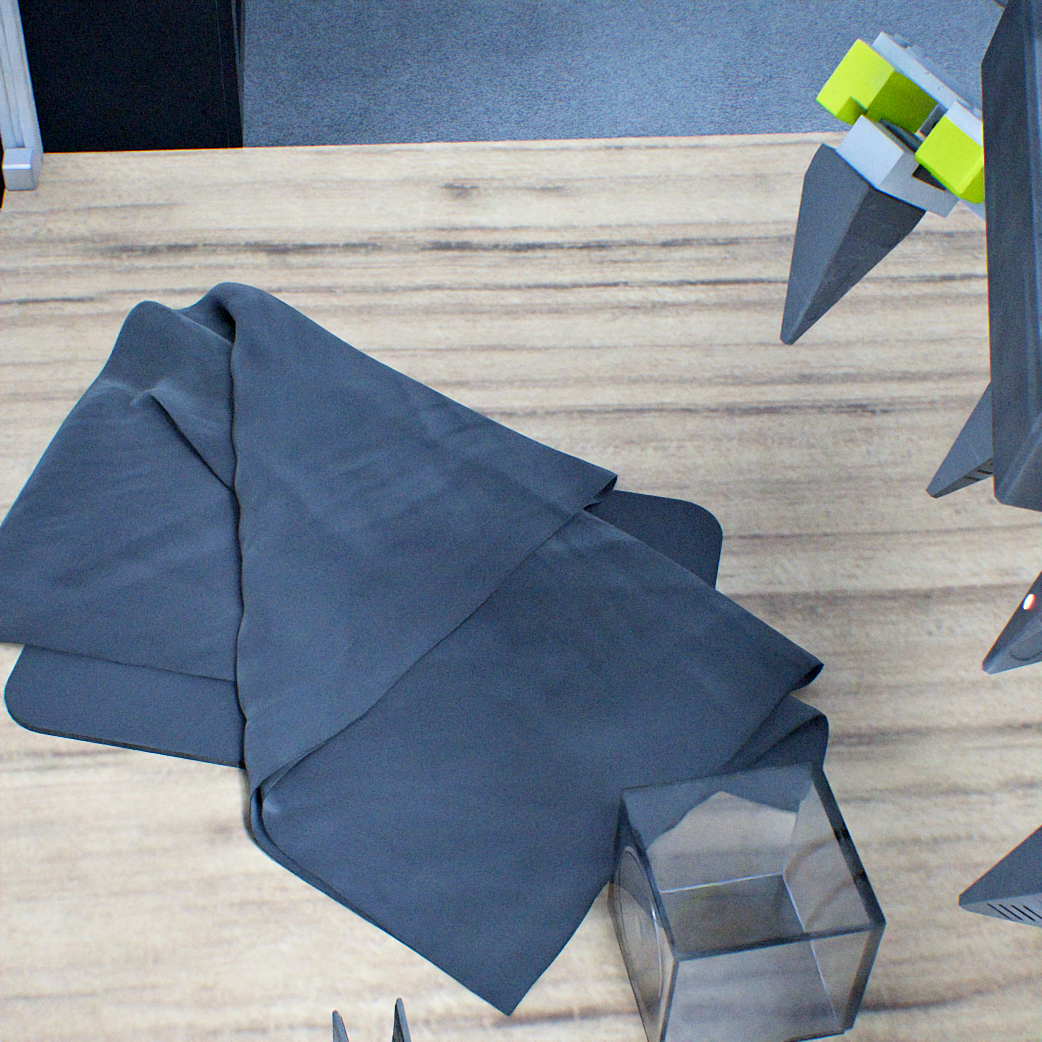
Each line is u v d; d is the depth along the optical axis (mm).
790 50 2704
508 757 798
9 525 906
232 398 950
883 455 959
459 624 847
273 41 2695
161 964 743
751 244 1083
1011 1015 734
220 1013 728
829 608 884
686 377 999
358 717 815
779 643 842
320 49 2683
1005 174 358
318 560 865
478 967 742
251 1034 722
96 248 1068
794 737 826
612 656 840
